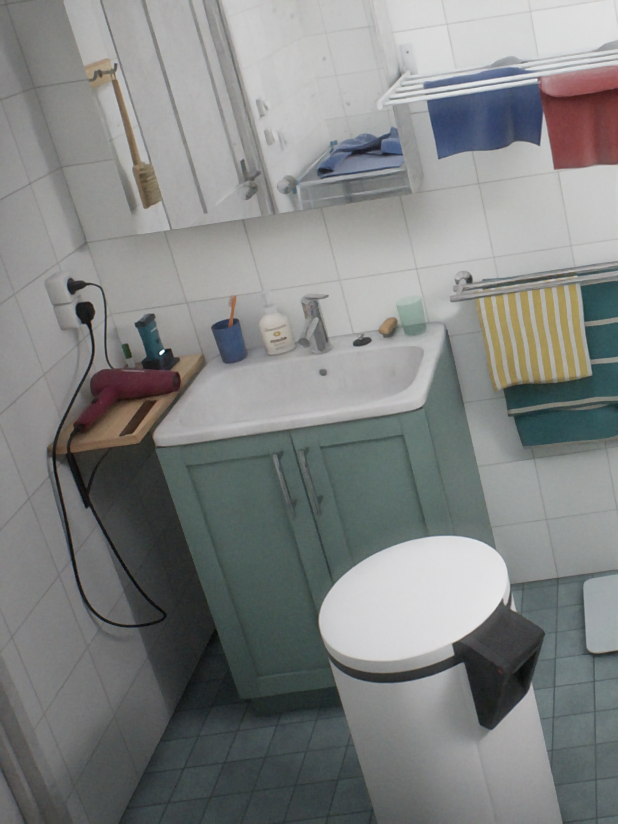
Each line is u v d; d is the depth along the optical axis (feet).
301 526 7.835
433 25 8.055
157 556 8.939
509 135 7.504
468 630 5.825
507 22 8.062
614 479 9.433
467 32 8.079
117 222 8.510
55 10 7.942
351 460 7.690
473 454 9.221
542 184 8.500
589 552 9.684
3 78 7.740
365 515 7.848
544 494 9.465
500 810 6.198
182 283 8.699
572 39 8.119
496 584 6.155
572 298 8.357
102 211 8.475
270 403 8.599
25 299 7.595
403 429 7.587
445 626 5.847
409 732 5.863
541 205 8.558
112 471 8.424
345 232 8.590
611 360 8.757
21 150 7.831
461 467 8.602
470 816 6.106
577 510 9.531
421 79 7.648
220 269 8.668
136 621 8.443
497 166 8.439
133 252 8.598
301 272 8.695
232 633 8.139
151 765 8.273
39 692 7.073
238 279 8.701
